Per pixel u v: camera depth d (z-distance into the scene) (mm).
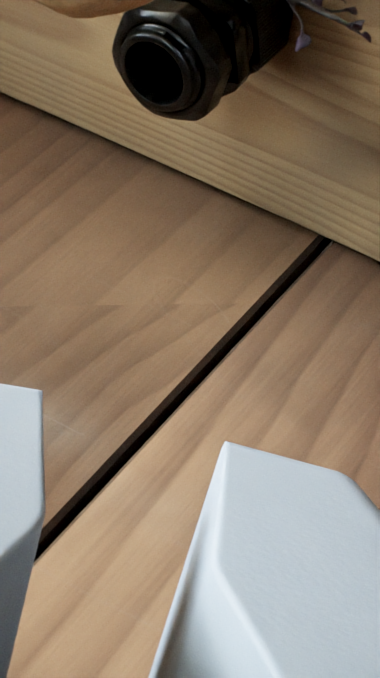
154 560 401
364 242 485
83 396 442
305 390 449
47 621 385
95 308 468
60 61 513
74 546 403
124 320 465
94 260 483
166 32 412
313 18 445
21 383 444
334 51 448
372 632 117
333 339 465
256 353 458
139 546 404
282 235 498
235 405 443
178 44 412
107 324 463
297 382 451
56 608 388
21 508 120
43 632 383
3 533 116
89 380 446
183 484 420
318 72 456
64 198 504
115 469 429
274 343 462
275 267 486
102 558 401
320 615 117
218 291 477
